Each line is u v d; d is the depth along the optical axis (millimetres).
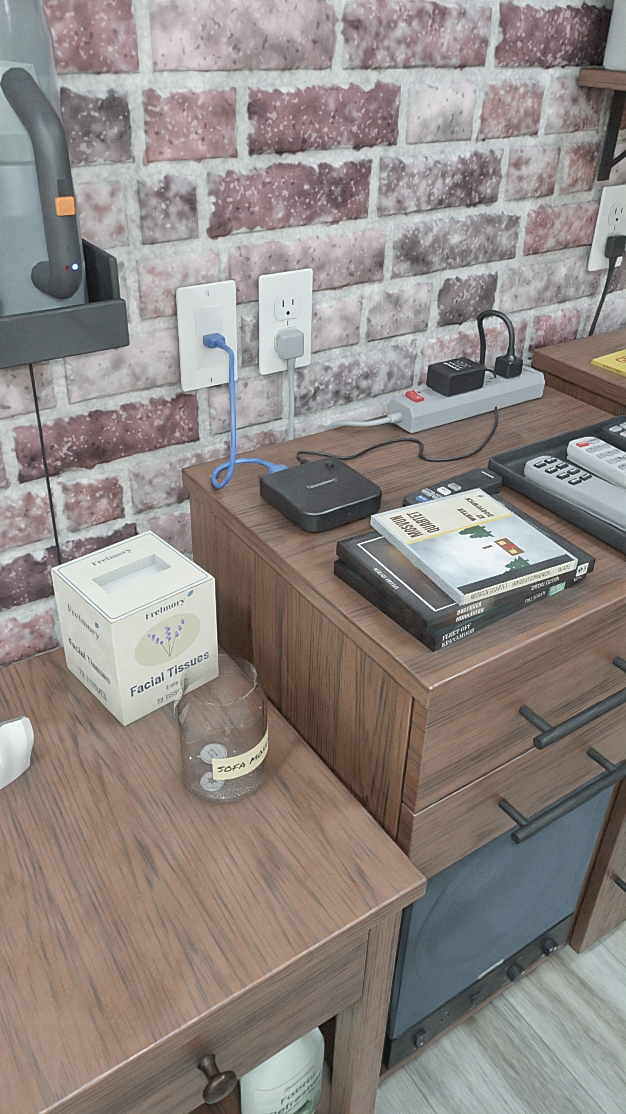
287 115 865
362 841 714
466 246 1081
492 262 1126
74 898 662
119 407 916
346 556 766
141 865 688
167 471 986
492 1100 1103
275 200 902
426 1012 1026
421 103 947
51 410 877
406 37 898
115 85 766
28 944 629
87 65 740
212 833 716
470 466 969
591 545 834
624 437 987
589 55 1047
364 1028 785
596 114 1101
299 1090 873
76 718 826
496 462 931
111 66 751
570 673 790
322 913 656
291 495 851
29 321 691
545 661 752
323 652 804
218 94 816
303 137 886
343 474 891
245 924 647
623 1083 1124
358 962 708
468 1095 1107
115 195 806
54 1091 545
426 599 703
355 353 1068
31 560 940
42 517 922
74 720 823
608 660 822
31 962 617
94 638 794
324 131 896
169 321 904
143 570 842
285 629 859
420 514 800
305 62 850
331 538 832
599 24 1033
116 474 951
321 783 765
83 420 896
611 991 1229
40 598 970
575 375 1168
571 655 775
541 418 1088
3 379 828
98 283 752
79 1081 550
